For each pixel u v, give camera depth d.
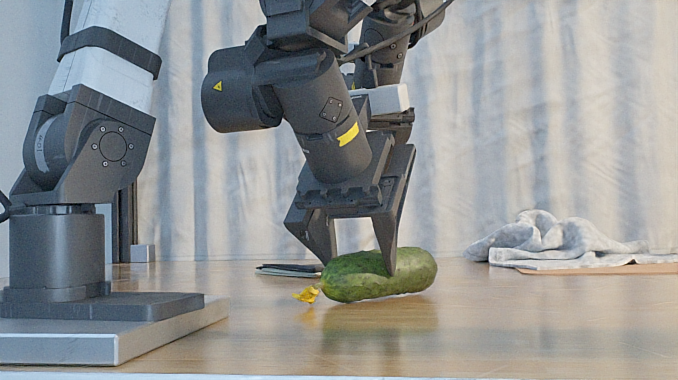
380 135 0.619
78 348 0.366
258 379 0.336
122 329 0.380
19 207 0.459
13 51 1.544
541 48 1.294
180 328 0.447
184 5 1.431
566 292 0.661
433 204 1.314
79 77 0.469
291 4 0.518
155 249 1.424
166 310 0.421
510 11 1.313
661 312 0.514
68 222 0.448
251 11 1.404
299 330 0.470
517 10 1.314
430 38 1.330
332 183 0.589
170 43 1.424
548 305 0.569
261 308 0.595
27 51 1.537
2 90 1.545
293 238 1.371
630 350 0.375
